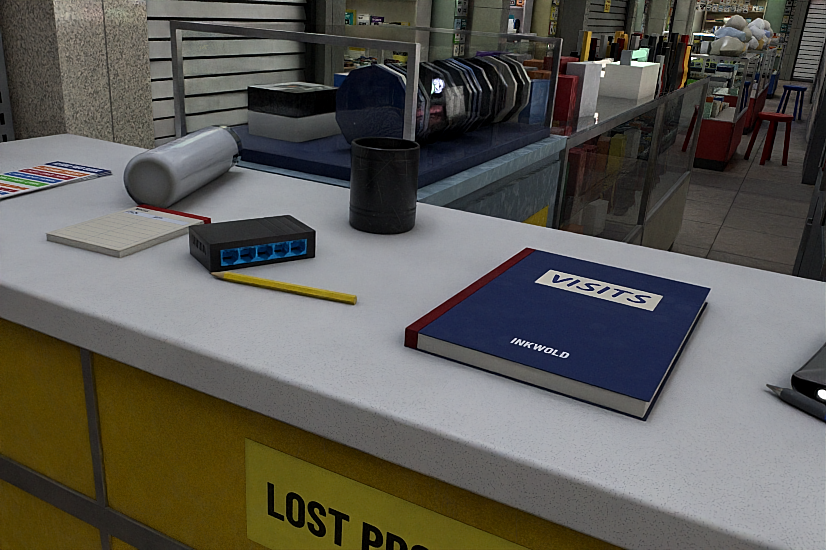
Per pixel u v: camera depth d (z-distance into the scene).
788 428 0.496
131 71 1.387
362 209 0.843
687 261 0.827
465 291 0.652
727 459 0.456
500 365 0.539
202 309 0.618
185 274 0.691
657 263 0.813
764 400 0.531
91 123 1.333
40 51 1.264
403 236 0.846
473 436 0.462
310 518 0.576
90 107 1.323
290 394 0.520
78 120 1.307
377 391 0.508
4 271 0.669
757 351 0.610
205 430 0.605
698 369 0.572
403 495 0.524
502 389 0.522
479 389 0.520
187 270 0.701
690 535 0.406
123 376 0.636
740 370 0.575
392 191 0.830
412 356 0.561
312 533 0.580
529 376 0.529
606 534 0.431
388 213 0.838
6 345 0.708
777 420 0.506
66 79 1.268
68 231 0.762
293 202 0.954
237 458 0.597
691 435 0.480
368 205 0.838
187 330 0.579
